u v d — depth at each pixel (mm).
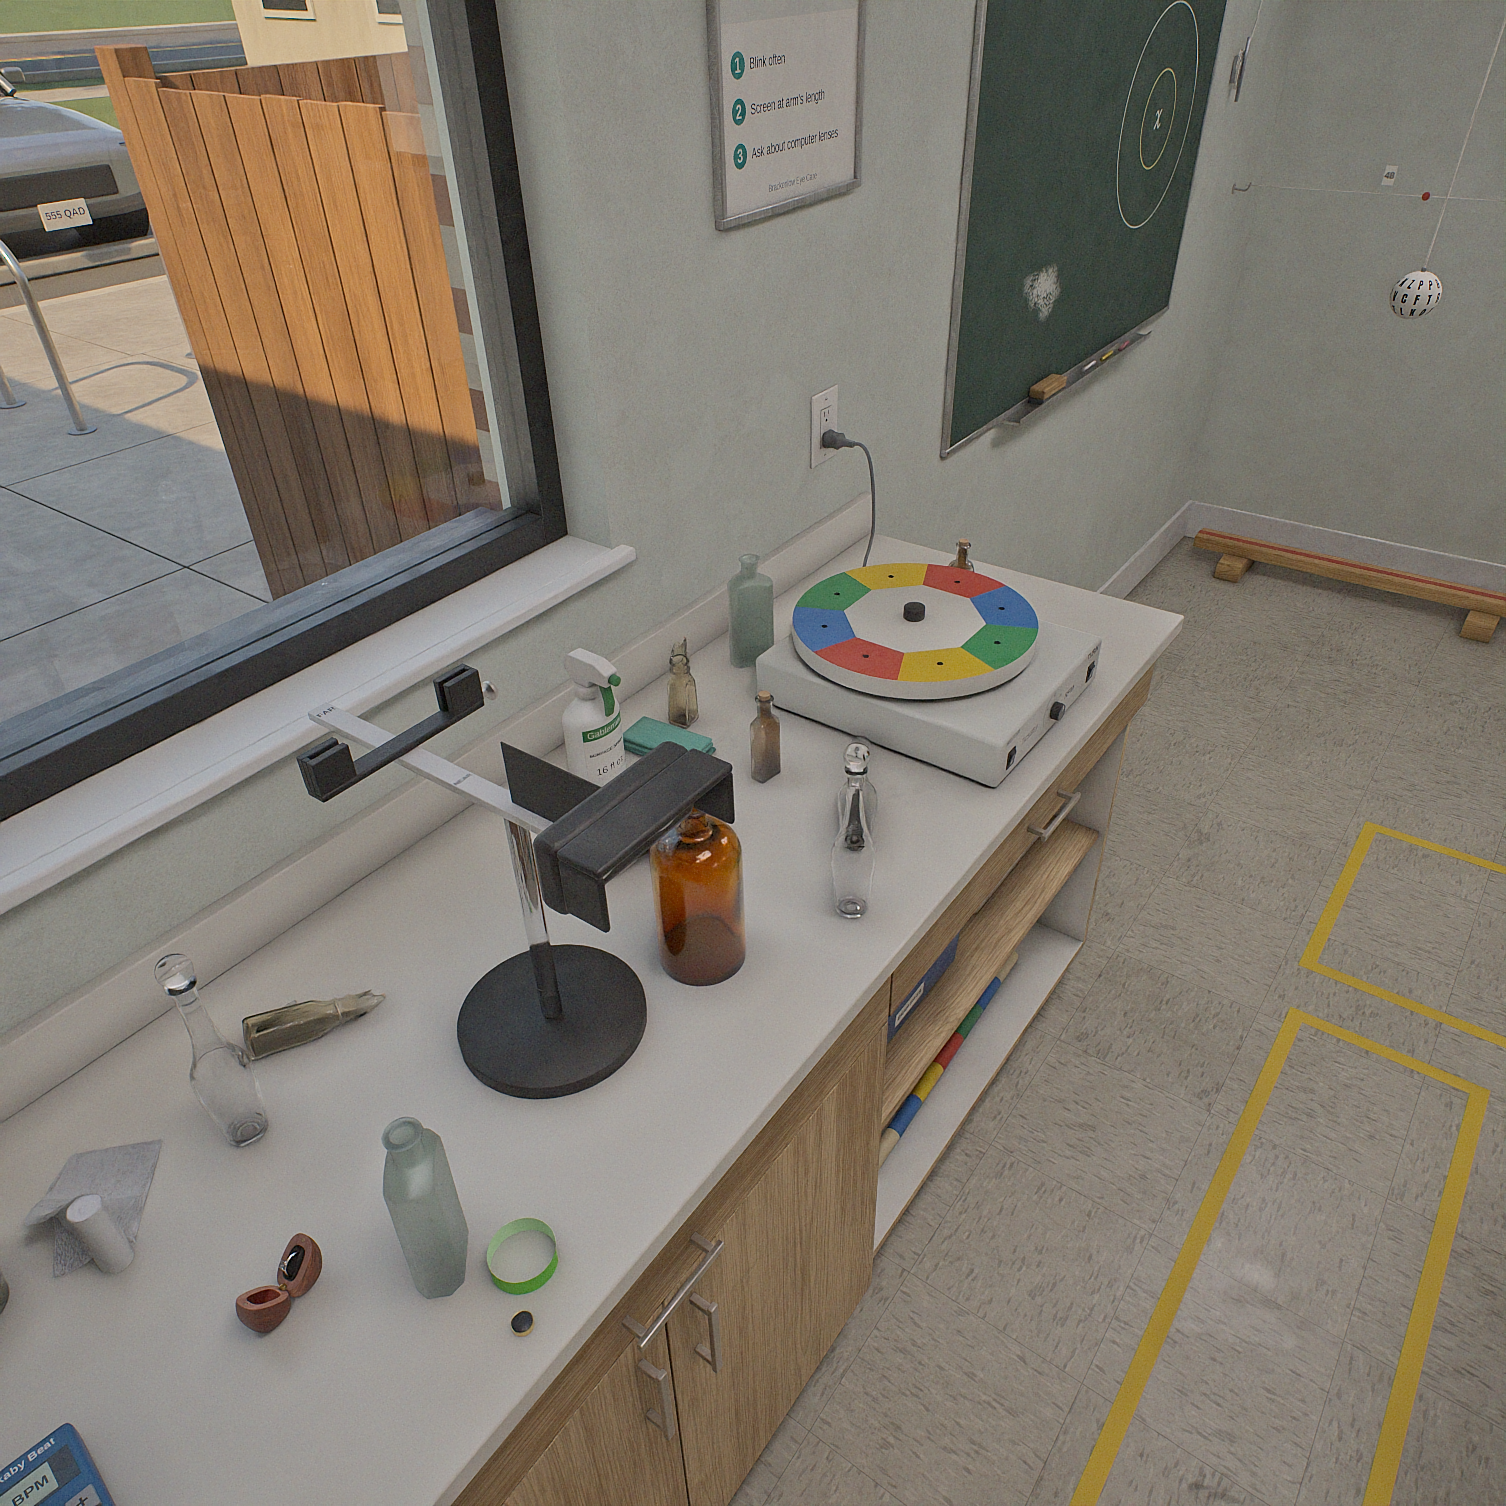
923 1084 2056
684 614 1783
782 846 1443
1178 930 2559
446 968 1286
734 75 1494
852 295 1903
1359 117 3318
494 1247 1005
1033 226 2343
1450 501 3654
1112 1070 2251
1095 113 2401
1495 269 3304
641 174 1428
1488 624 3502
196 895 1248
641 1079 1154
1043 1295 1888
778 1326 1487
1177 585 3892
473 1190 1057
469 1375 923
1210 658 3501
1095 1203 2020
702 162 1509
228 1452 884
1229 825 2852
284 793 1297
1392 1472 1673
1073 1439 1712
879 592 1736
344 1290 984
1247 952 2500
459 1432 889
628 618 1701
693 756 965
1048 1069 2256
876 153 1825
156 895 1209
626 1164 1074
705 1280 1226
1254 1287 1893
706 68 1460
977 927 1999
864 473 2137
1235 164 3281
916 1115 2036
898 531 2332
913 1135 2003
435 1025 1219
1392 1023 2334
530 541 1600
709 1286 1241
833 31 1627
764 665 1664
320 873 1354
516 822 1030
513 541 1573
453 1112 1128
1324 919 2577
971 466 2516
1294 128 3420
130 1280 998
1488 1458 1687
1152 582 3915
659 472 1647
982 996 2222
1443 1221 1983
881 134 1819
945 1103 2055
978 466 2546
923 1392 1769
